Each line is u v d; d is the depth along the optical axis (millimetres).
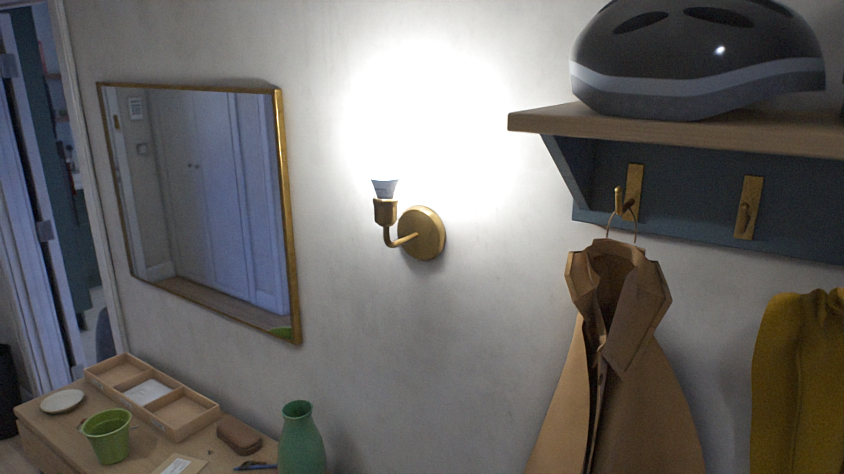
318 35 1077
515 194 918
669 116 541
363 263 1170
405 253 1094
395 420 1243
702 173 727
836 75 634
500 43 864
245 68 1226
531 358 986
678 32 532
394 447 1270
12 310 2623
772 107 679
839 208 650
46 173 3469
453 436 1150
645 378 831
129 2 1421
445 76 937
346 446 1377
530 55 841
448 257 1034
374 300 1180
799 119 569
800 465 698
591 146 779
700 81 523
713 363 802
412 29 950
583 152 756
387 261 1128
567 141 697
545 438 921
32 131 2499
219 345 1608
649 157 761
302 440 1257
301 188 1222
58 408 1652
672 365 839
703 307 790
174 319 1727
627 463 884
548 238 904
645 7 561
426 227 1023
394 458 1280
